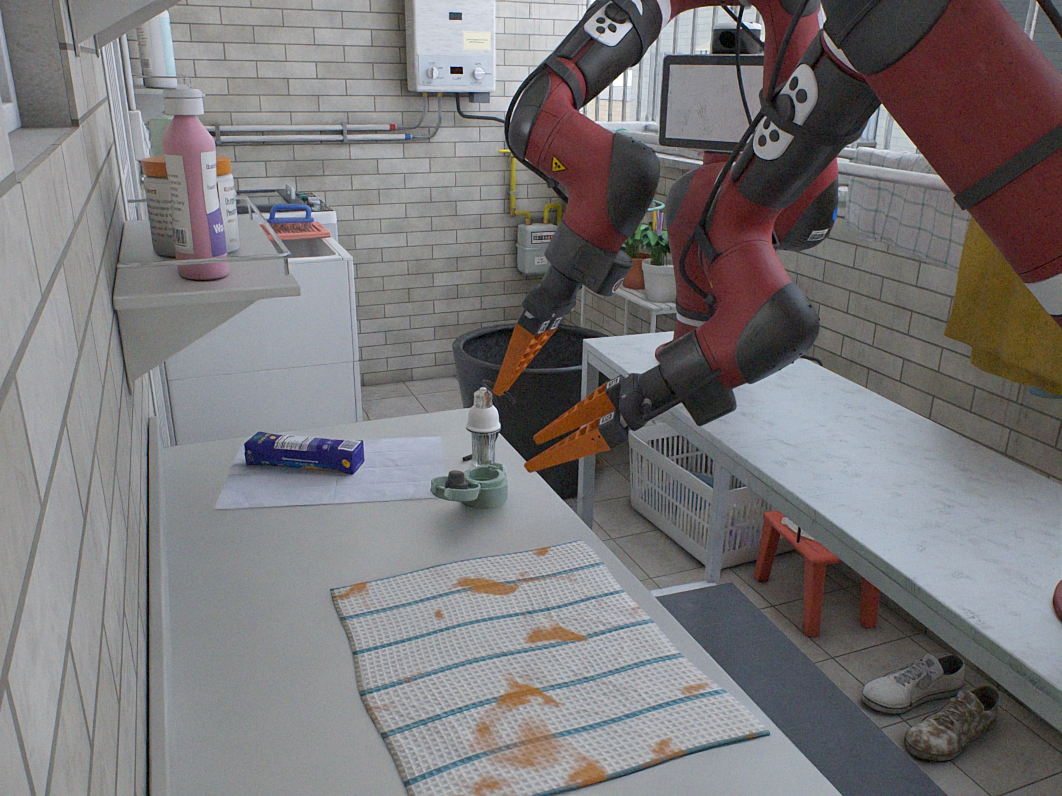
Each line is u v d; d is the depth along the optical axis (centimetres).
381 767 72.0
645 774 71.7
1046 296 66.3
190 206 94.9
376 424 140.9
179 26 334.9
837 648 229.5
